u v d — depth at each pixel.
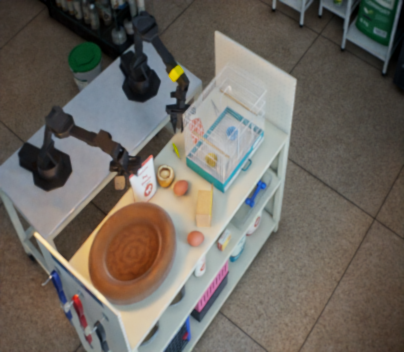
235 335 3.103
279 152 2.979
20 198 2.739
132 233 2.532
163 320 2.680
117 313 2.042
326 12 4.405
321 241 3.378
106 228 2.483
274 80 2.677
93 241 2.455
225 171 2.730
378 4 3.826
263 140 2.827
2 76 4.189
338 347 3.038
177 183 2.644
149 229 2.539
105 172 2.798
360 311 3.138
